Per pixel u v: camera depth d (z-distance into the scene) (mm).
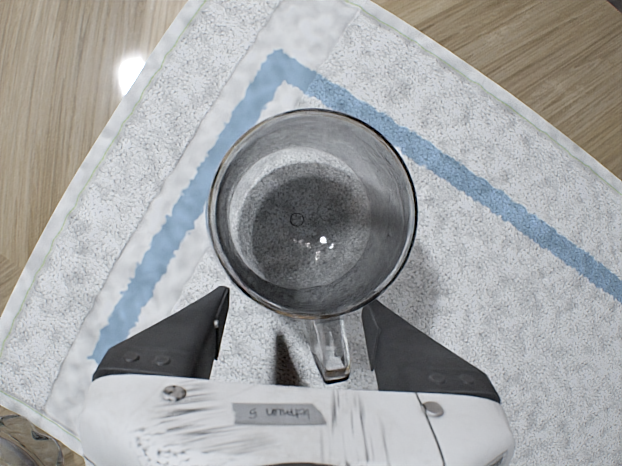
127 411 108
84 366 276
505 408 302
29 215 276
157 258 280
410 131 294
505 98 300
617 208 309
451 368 147
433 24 299
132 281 279
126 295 279
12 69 273
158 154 280
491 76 303
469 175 298
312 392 122
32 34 274
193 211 282
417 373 144
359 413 116
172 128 280
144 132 279
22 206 275
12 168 274
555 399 306
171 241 281
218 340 181
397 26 293
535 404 304
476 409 121
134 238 279
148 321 280
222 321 191
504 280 301
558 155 304
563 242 305
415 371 145
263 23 285
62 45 277
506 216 301
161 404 111
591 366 308
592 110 311
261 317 286
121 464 105
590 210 307
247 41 284
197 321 168
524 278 302
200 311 178
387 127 293
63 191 278
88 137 279
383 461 100
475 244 299
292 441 104
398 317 191
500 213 300
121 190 278
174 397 113
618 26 314
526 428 304
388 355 165
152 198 280
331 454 101
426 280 296
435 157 296
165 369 133
